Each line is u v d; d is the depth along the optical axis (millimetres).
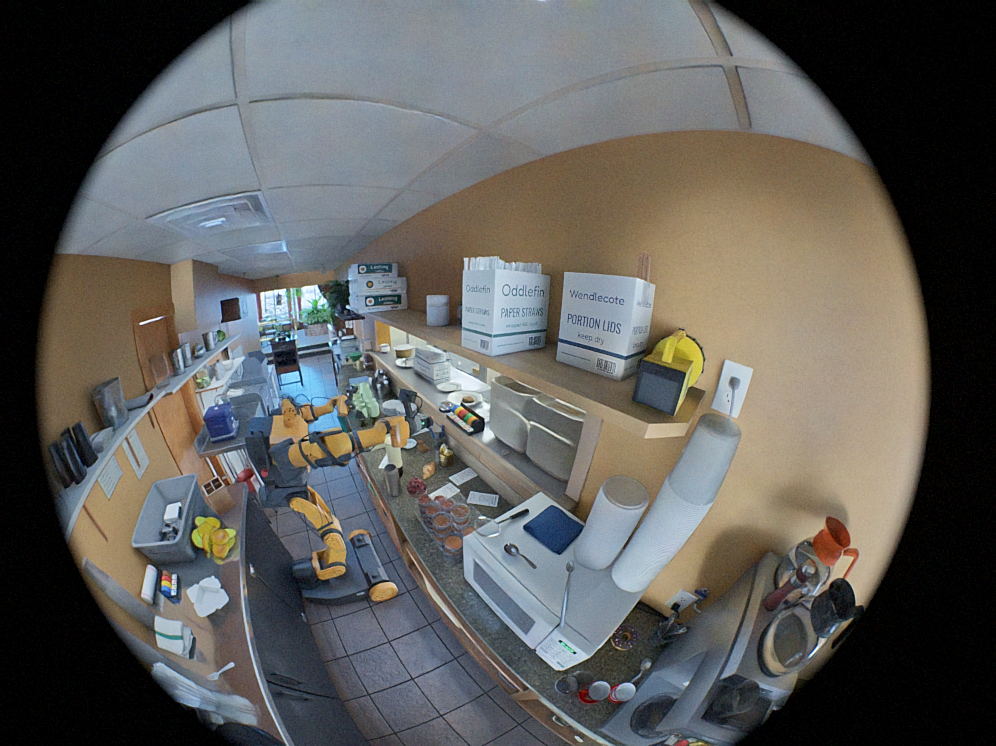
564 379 488
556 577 532
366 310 1511
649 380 361
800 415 263
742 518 369
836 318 166
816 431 227
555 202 659
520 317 641
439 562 827
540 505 785
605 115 347
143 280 611
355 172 691
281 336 4249
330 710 342
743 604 223
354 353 3176
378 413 1750
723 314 391
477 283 605
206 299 1447
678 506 358
